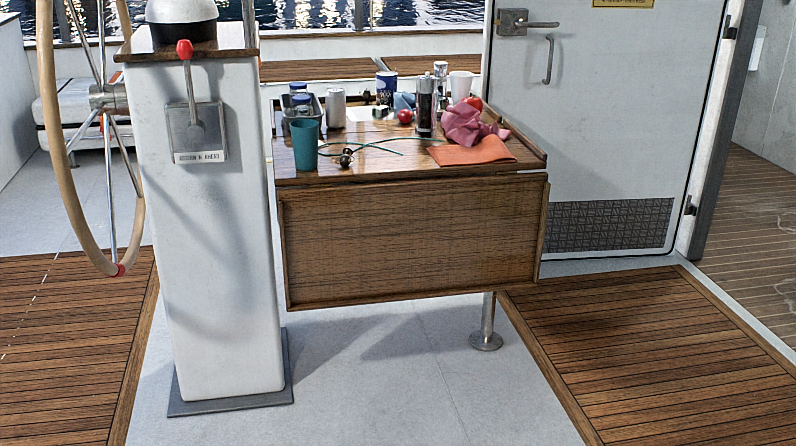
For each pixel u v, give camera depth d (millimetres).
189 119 1555
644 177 2620
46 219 3120
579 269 2732
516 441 1855
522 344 2267
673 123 2525
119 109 1650
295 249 1753
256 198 1717
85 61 4020
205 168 1653
